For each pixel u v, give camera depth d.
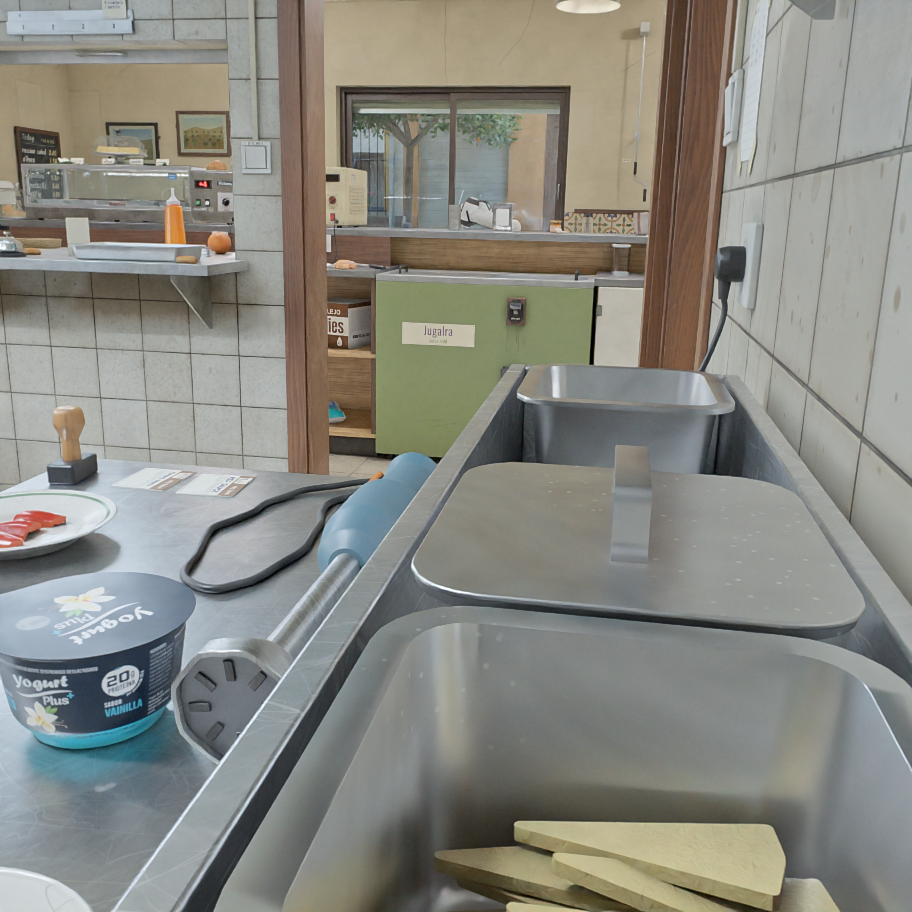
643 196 7.341
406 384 4.280
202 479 0.904
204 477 0.911
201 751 0.444
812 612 0.302
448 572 0.329
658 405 0.645
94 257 2.396
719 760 0.289
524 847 0.277
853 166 0.553
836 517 0.425
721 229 1.240
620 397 0.802
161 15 2.426
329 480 0.916
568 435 0.671
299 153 2.440
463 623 0.295
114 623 0.457
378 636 0.284
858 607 0.307
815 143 0.667
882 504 0.451
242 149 2.468
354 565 0.605
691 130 2.155
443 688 0.296
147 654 0.446
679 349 2.287
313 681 0.266
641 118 7.366
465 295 4.126
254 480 0.910
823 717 0.276
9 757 0.446
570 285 4.032
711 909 0.244
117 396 2.730
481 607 0.307
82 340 2.705
